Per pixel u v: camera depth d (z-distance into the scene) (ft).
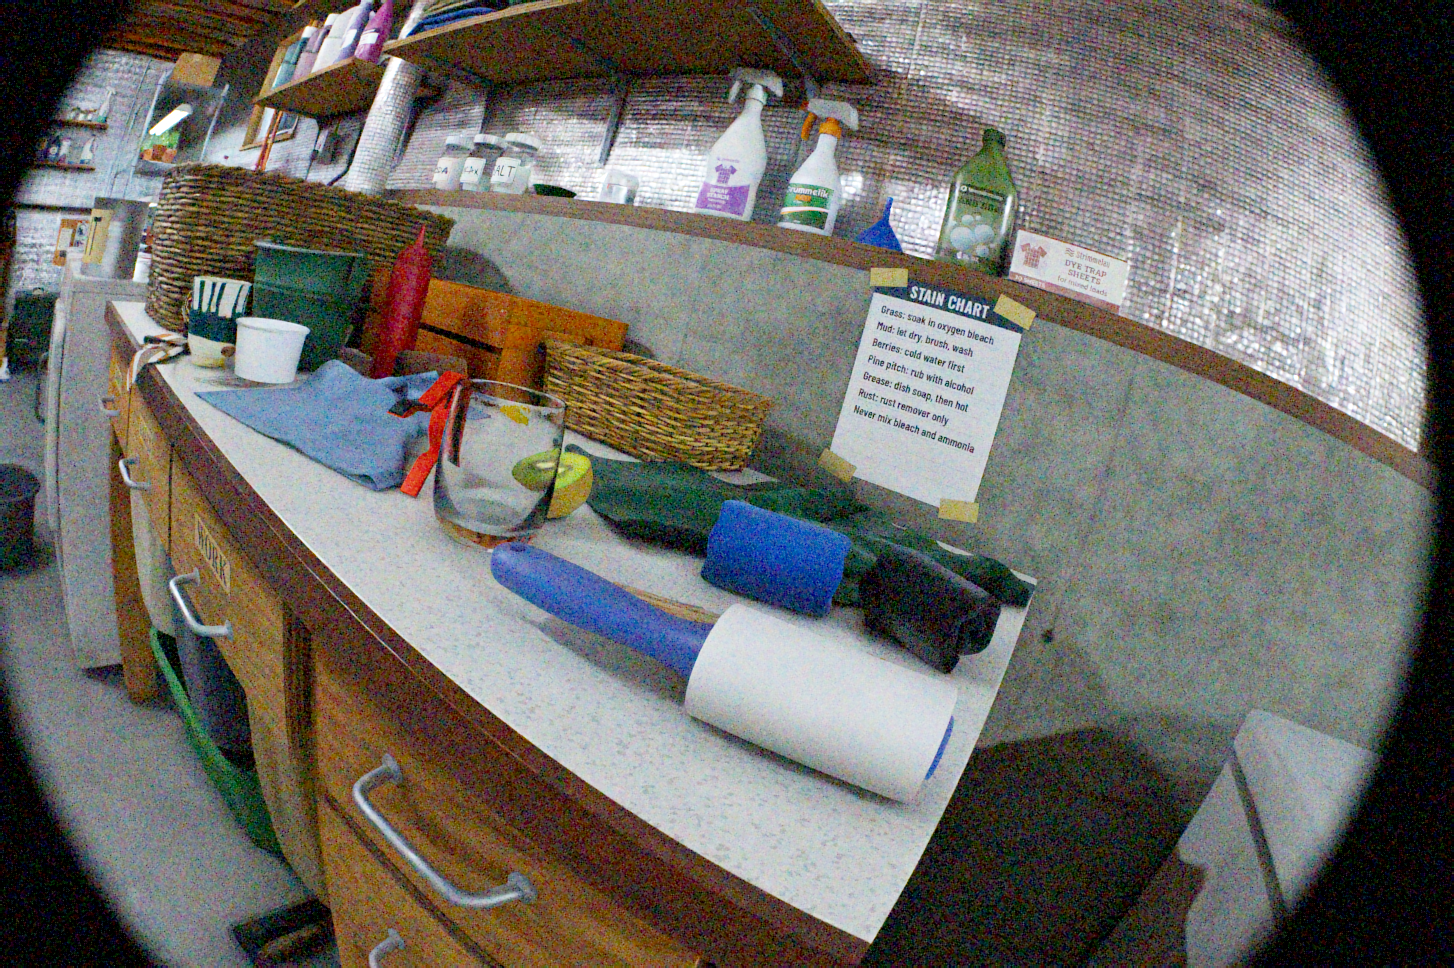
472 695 0.822
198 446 1.336
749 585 1.430
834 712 0.796
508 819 0.742
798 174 3.061
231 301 1.997
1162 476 2.181
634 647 0.955
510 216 3.903
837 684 0.813
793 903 0.593
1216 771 1.974
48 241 8.441
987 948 2.460
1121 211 2.496
